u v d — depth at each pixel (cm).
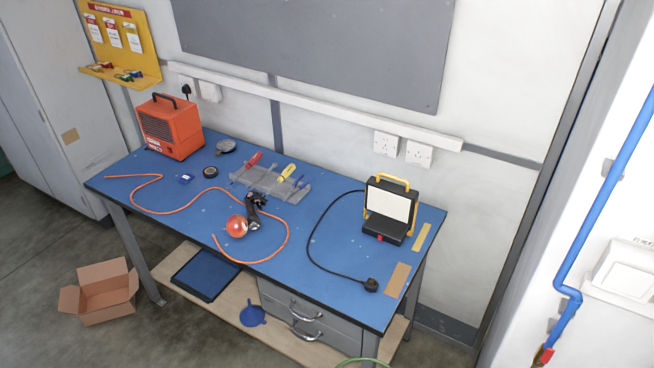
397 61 127.7
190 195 159.1
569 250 69.6
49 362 191.1
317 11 132.3
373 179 134.8
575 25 100.2
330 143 163.9
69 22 199.1
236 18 150.7
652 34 51.4
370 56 131.5
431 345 195.7
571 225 71.7
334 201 154.5
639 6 64.2
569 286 74.4
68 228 258.9
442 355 191.7
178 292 200.5
